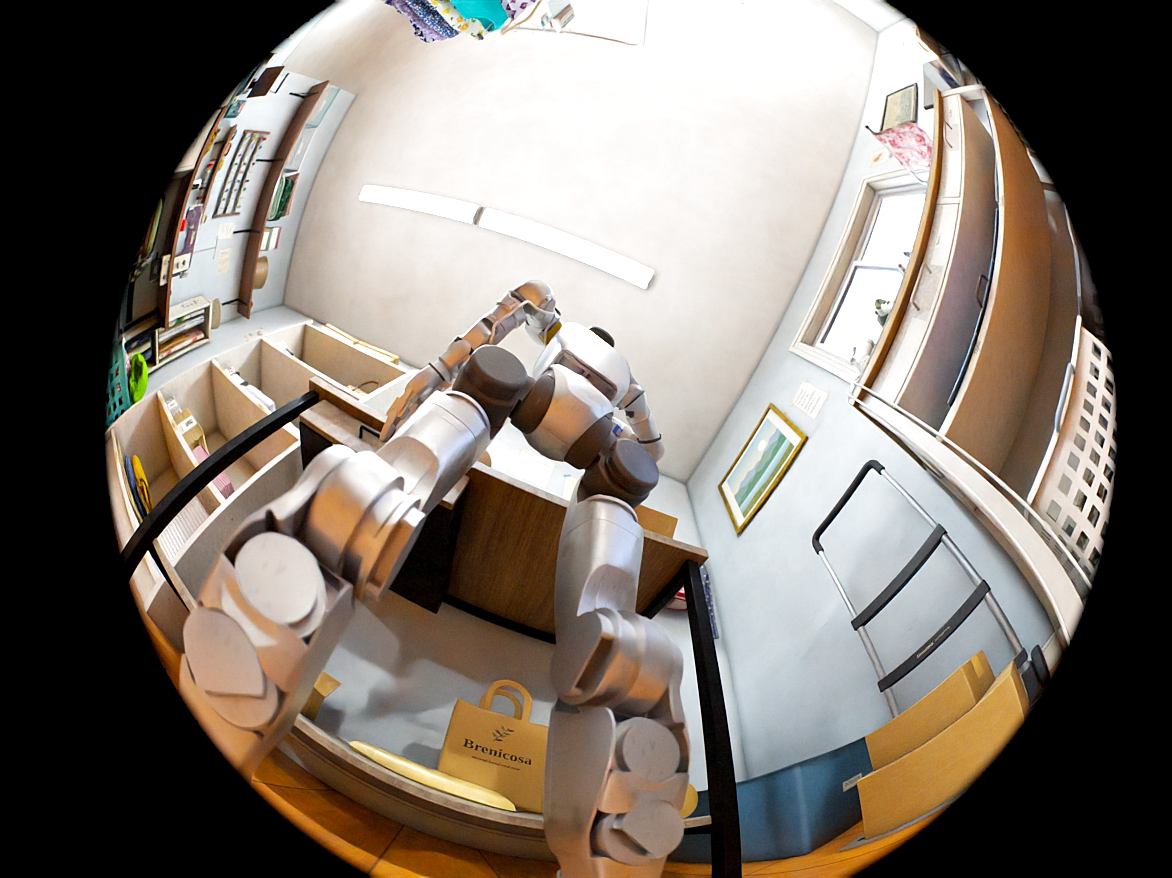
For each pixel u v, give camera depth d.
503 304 0.587
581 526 0.392
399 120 1.399
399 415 0.489
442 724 0.588
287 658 0.065
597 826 0.085
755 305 2.031
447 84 1.296
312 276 1.915
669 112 1.487
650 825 0.086
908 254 0.822
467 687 0.741
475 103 1.423
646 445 0.948
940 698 0.168
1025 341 0.265
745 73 1.240
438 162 1.629
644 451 0.517
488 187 1.746
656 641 0.213
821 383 1.447
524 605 0.937
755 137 1.512
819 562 1.045
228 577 0.061
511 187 1.753
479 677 0.792
